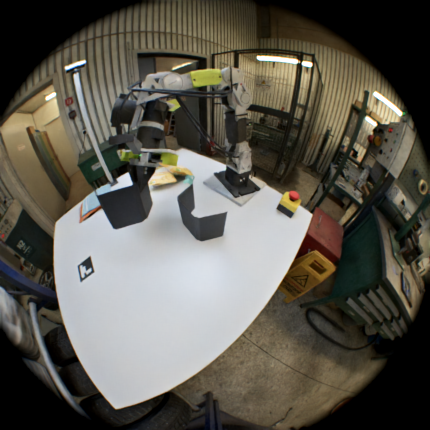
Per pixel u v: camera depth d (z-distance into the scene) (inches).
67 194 77.19
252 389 16.85
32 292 5.66
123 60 22.39
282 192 73.11
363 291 12.40
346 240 30.05
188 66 53.42
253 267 12.57
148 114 7.28
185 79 6.42
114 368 5.26
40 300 7.08
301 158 102.77
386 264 7.98
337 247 26.03
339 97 37.74
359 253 19.79
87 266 11.97
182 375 6.03
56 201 56.73
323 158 86.65
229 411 10.87
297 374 16.98
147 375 5.59
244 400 13.92
